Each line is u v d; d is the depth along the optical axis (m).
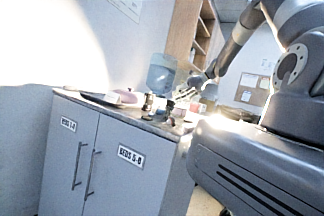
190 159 0.213
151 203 0.595
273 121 0.239
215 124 0.206
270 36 2.967
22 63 0.799
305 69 0.216
